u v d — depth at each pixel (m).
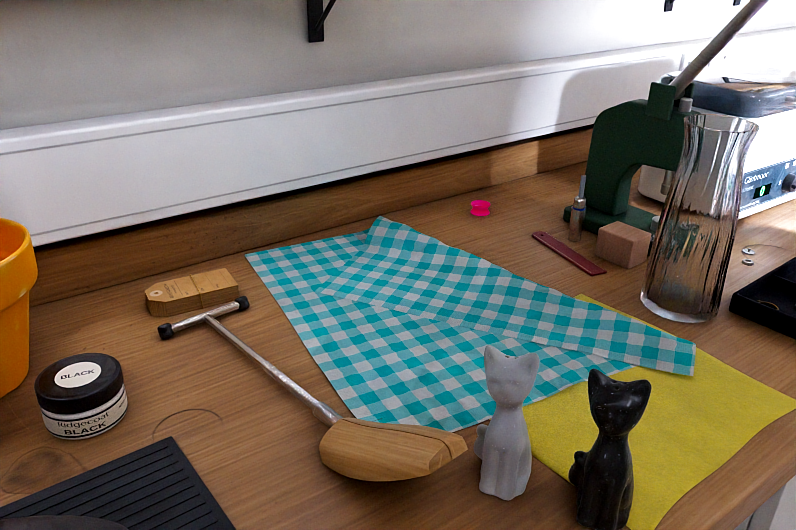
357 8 0.819
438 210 0.963
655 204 1.001
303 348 0.642
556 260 0.824
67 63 0.652
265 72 0.778
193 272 0.777
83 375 0.528
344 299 0.726
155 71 0.704
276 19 0.762
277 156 0.781
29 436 0.525
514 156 1.063
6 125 0.640
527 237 0.884
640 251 0.808
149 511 0.456
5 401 0.563
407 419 0.551
